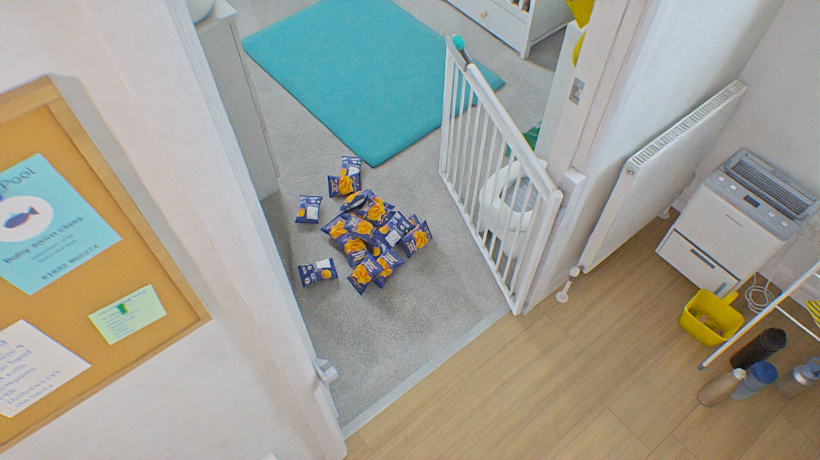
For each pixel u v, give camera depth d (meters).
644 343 2.088
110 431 0.893
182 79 0.539
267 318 0.940
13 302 0.586
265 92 2.824
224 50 1.835
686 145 1.744
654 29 1.155
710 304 2.093
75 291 0.631
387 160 2.577
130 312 0.711
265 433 1.320
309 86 2.831
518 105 2.763
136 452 0.991
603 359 2.056
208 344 0.906
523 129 2.676
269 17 3.152
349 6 3.185
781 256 2.140
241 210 0.722
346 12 3.155
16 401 0.687
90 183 0.550
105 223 0.593
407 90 2.810
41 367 0.675
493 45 3.009
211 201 0.672
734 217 1.864
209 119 0.595
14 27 0.430
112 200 0.580
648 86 1.400
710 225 1.963
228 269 0.782
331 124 2.688
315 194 2.474
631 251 2.306
